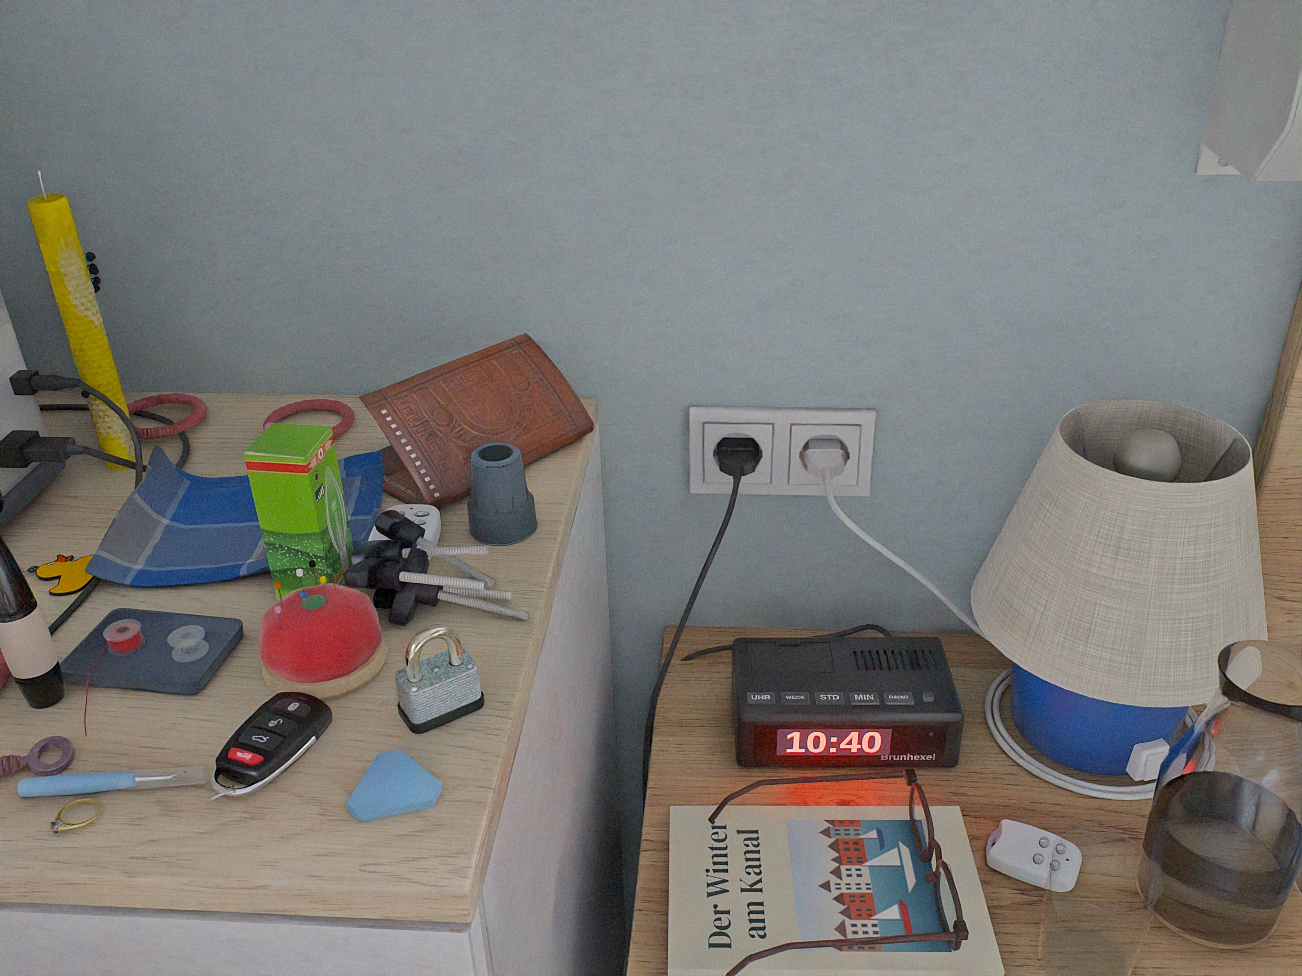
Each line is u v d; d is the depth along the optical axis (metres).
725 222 0.873
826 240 0.874
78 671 0.648
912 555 1.010
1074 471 0.789
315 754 0.600
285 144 0.869
